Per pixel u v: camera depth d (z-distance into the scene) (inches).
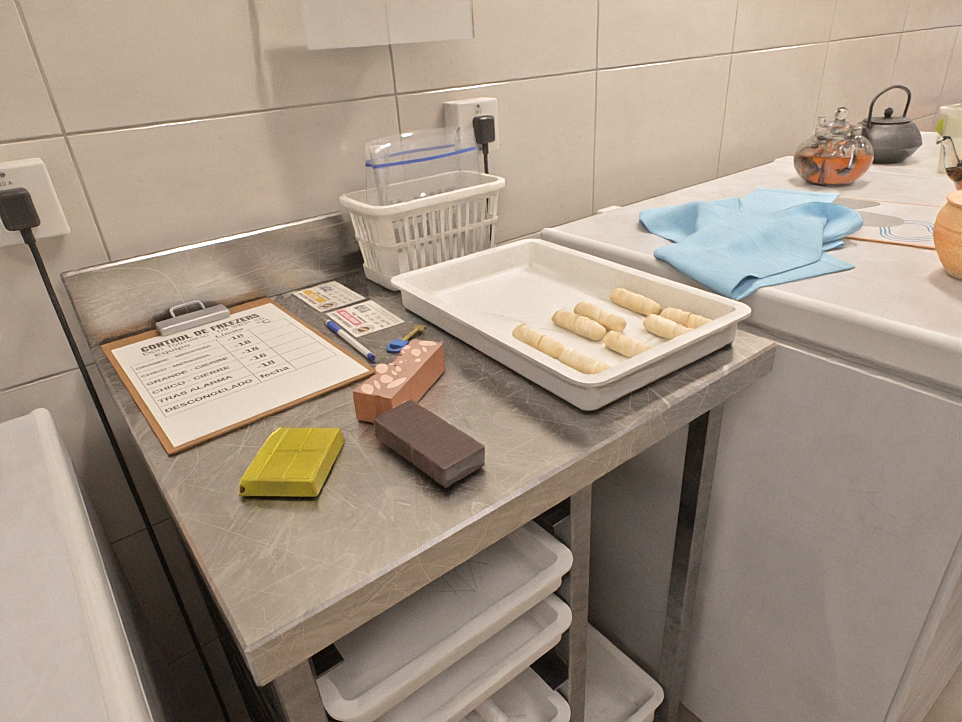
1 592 18.99
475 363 27.78
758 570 37.12
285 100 34.14
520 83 43.33
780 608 36.77
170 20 29.67
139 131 30.46
